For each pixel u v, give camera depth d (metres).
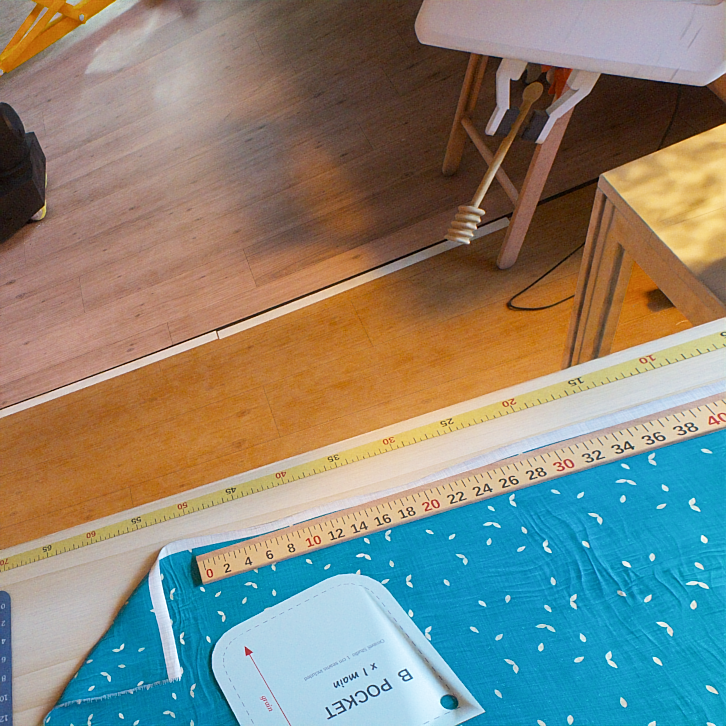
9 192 2.681
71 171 2.939
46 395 2.305
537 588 0.592
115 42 3.333
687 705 0.522
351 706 0.590
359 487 0.693
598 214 0.972
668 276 0.872
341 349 1.985
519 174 2.084
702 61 0.556
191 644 0.667
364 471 0.700
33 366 2.407
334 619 0.631
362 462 0.706
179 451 1.997
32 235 2.808
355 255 2.148
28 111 3.309
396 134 2.354
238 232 2.389
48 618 0.739
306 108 2.592
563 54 0.569
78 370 2.319
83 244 2.662
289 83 2.703
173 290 2.357
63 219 2.789
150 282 2.418
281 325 2.109
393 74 2.510
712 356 0.646
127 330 2.336
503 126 0.608
